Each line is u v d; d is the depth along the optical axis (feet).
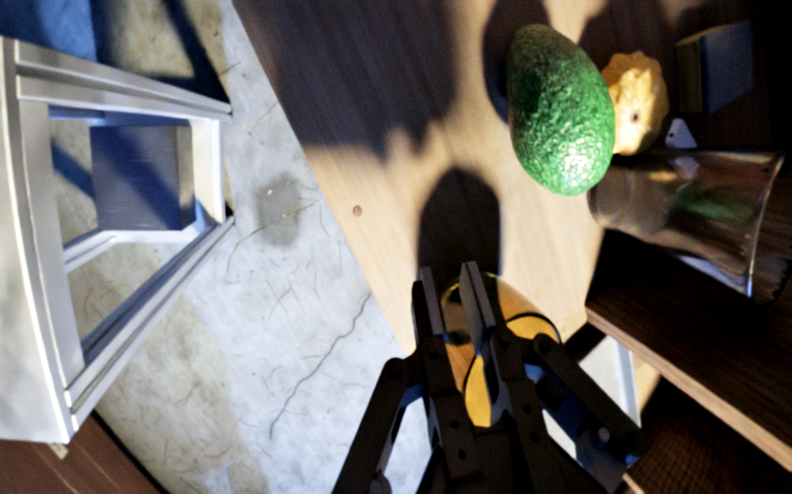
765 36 1.050
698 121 1.016
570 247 0.959
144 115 2.302
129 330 1.222
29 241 0.702
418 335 0.493
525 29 0.682
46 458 2.270
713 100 0.868
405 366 0.443
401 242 0.813
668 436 1.210
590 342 1.020
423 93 0.749
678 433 1.192
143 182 2.125
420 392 0.466
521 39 0.674
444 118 0.775
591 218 0.959
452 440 0.364
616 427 0.377
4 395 0.719
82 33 2.387
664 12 0.881
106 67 1.020
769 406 0.512
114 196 2.084
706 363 0.659
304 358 3.620
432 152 0.785
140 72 2.611
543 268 0.947
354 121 0.724
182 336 3.209
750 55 0.885
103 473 2.767
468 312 0.562
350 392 3.865
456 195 0.825
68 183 2.608
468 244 0.863
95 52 2.457
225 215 3.025
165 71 2.673
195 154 2.472
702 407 1.200
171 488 3.527
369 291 3.651
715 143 1.067
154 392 3.242
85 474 2.569
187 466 3.523
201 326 3.243
